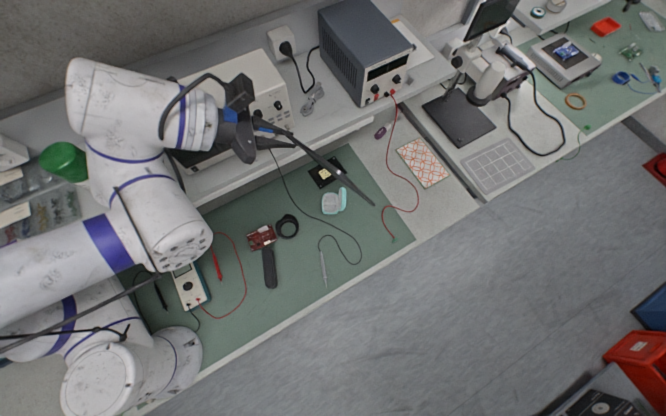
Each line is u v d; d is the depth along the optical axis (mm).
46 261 315
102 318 651
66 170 489
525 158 1134
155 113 371
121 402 572
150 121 372
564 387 1614
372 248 988
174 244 375
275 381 1606
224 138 458
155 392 686
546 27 917
